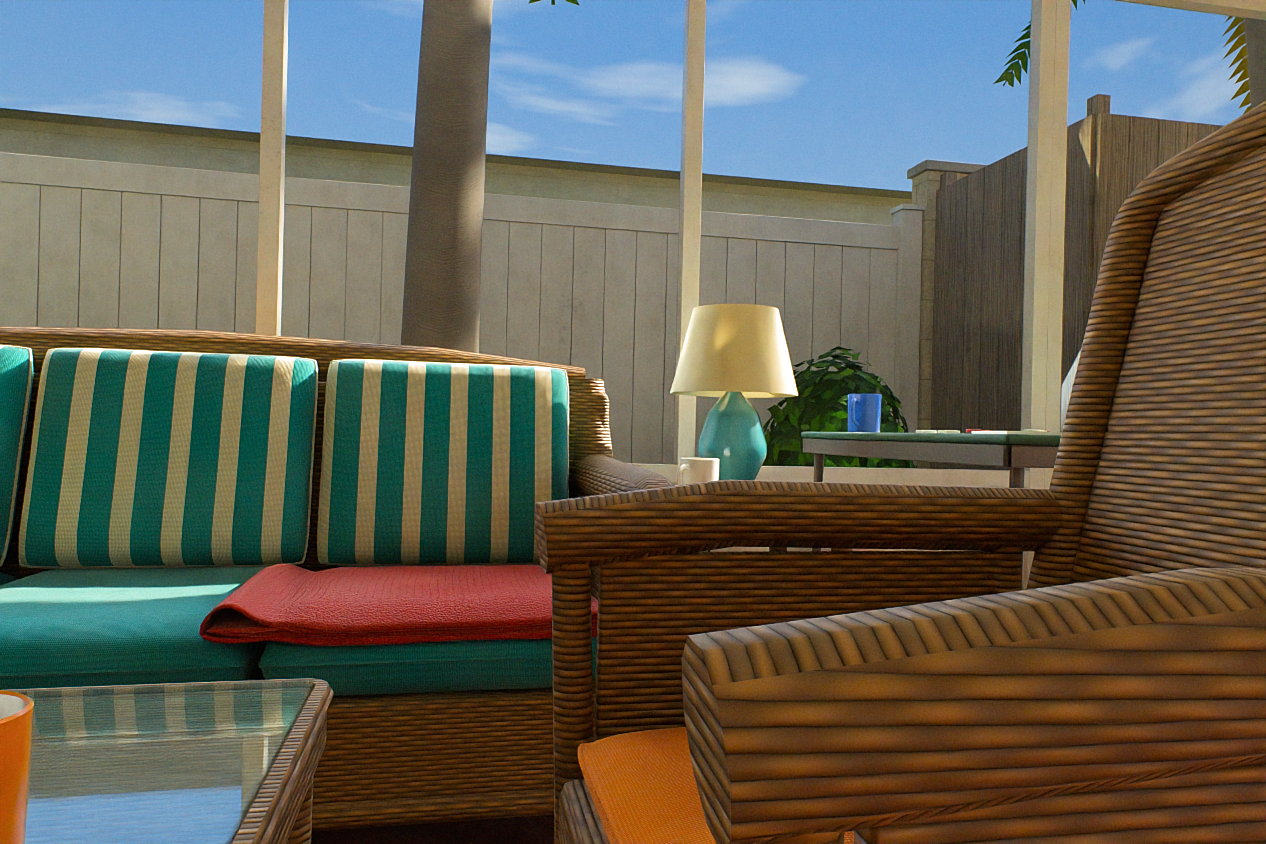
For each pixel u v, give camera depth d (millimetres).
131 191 3729
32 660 1188
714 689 280
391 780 1280
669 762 707
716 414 2006
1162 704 291
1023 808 320
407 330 3165
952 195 4294
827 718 278
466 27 3214
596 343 4150
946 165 4434
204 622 1218
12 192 3645
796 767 272
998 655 293
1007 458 1429
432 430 1830
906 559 934
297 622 1253
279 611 1278
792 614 907
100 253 3711
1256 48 7855
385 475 1789
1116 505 894
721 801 285
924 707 282
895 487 933
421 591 1414
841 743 276
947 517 921
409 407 1828
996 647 295
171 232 3768
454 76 3184
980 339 4040
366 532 1758
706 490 888
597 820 743
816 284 4382
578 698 850
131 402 1718
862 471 2518
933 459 1643
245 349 1898
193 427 1734
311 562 1902
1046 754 287
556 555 834
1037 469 2636
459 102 3189
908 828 310
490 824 1557
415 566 1665
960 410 4175
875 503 911
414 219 3184
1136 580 333
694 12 2417
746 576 897
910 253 4441
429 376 1855
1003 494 950
